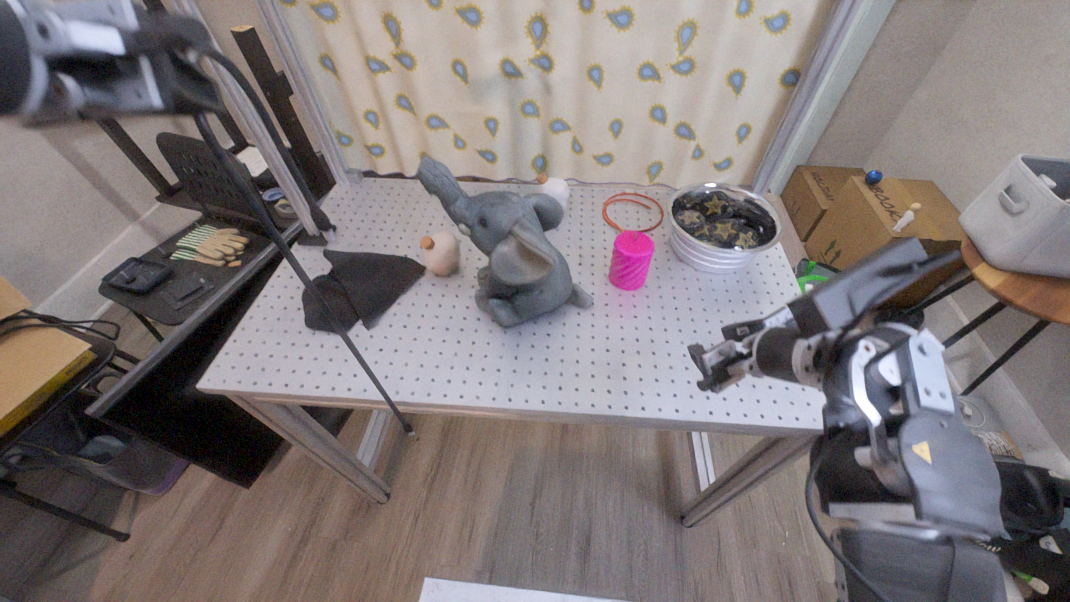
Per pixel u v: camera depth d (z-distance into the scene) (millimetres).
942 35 1655
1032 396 1282
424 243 717
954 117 1621
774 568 1149
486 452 1355
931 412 276
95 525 1114
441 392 625
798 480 1301
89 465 1102
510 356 666
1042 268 1054
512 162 953
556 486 1287
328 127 883
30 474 1306
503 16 722
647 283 770
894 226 1483
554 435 1393
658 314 723
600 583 1126
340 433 1395
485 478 1302
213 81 252
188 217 2082
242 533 1201
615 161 931
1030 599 1062
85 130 1643
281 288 760
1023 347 1317
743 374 444
